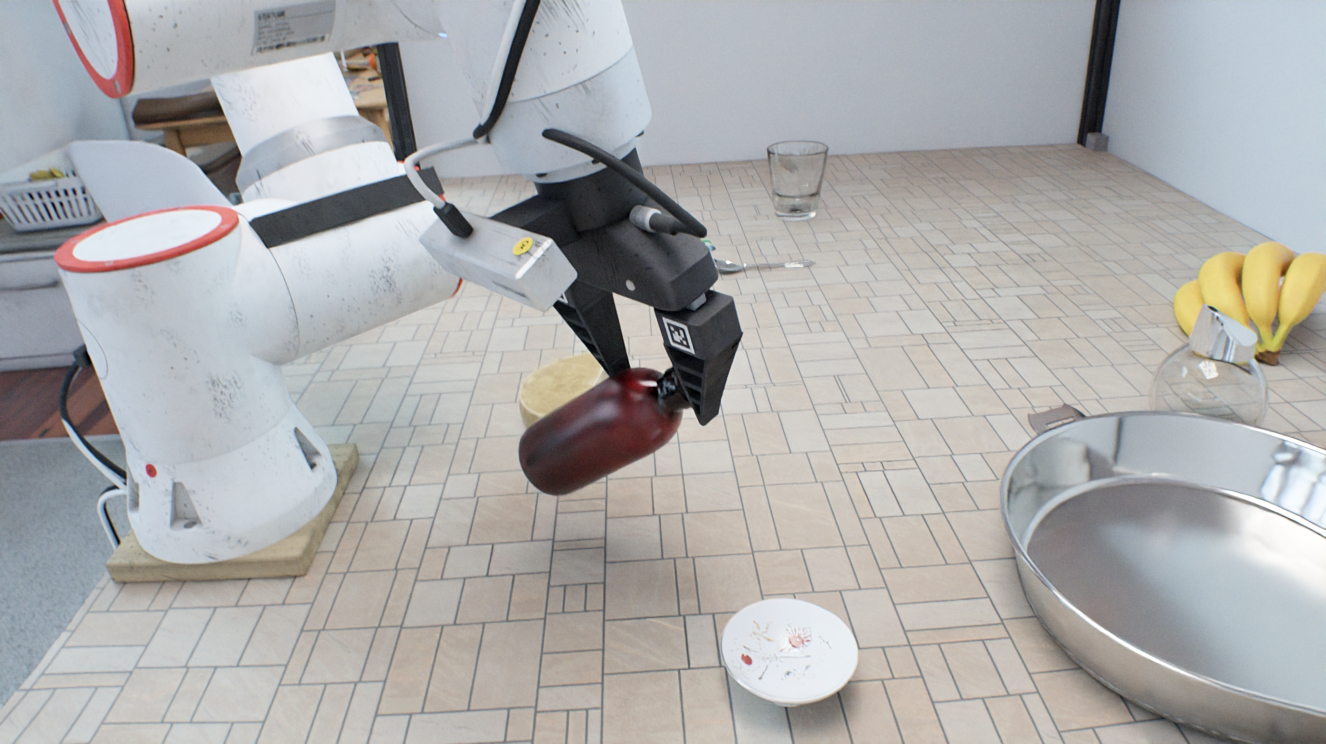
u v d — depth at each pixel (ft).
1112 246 3.455
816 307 3.063
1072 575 1.773
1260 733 1.345
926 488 2.088
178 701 1.599
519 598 1.819
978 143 4.914
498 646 1.702
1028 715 1.487
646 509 2.067
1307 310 2.425
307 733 1.530
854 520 1.993
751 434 2.340
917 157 4.778
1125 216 3.775
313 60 1.970
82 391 8.373
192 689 1.626
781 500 2.073
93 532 6.292
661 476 2.186
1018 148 4.865
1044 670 1.574
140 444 1.797
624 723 1.525
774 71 4.677
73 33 1.161
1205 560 1.779
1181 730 1.426
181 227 1.772
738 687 1.583
